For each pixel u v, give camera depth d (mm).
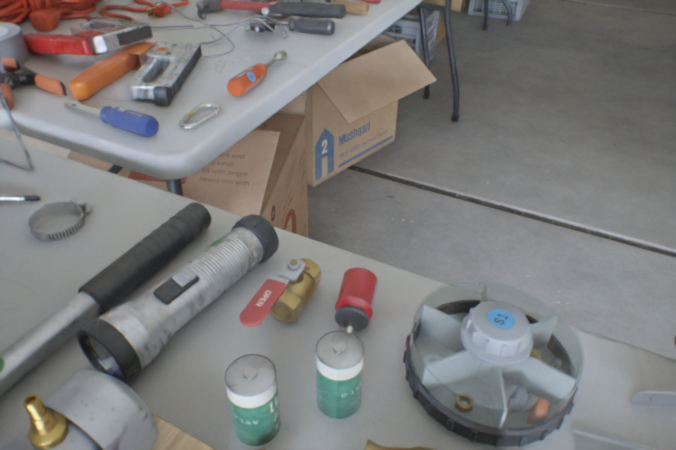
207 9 1134
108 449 297
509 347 373
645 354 440
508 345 372
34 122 752
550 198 1910
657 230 1772
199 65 915
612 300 1515
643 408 400
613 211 1853
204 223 541
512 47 3123
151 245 493
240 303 478
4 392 403
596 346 446
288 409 395
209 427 382
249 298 483
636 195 1932
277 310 460
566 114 2442
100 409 303
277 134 1179
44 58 929
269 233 499
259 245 492
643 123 2381
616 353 440
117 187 620
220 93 827
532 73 2818
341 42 1014
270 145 1163
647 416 395
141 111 774
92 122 746
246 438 366
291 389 408
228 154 1155
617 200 1906
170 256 509
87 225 564
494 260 1642
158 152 684
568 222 1805
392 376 419
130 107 784
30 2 1070
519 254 1666
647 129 2336
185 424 384
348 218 1800
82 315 437
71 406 301
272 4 1090
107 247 536
